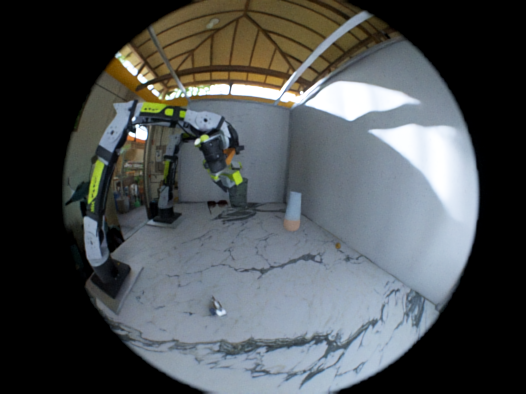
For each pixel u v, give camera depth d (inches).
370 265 11.80
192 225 21.53
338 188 21.94
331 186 23.80
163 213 19.27
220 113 34.40
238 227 23.83
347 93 15.55
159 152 67.78
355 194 17.63
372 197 14.23
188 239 16.54
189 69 32.32
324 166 25.56
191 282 8.84
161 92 55.63
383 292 6.47
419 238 6.03
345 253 15.81
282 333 5.05
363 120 14.03
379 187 13.05
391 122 9.20
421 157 5.93
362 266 12.06
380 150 12.23
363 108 13.23
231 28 21.51
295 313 7.06
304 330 5.16
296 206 22.62
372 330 2.77
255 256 15.46
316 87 23.52
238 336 4.46
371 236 13.82
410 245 7.12
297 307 7.72
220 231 21.22
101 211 3.17
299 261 14.78
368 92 10.88
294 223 22.92
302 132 34.72
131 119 3.85
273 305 8.02
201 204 36.10
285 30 25.17
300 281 11.16
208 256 13.82
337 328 4.61
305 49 39.46
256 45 41.40
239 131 37.97
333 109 20.46
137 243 10.54
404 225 8.58
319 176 27.53
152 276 7.06
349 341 2.82
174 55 25.57
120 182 67.97
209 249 15.37
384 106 9.30
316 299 8.44
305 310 7.29
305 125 32.53
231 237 19.71
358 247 15.79
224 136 11.95
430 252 3.70
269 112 39.00
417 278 4.11
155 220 18.13
